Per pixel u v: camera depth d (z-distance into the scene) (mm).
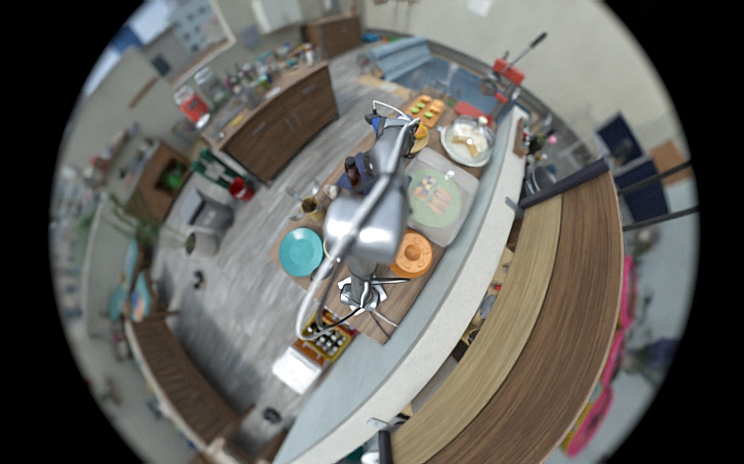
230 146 847
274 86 926
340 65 2158
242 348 1100
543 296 215
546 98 1663
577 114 1330
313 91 1149
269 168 1331
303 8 1170
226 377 979
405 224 139
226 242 1355
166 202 1292
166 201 1287
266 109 913
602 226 130
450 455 113
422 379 314
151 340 521
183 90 408
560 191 269
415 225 617
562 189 261
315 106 1304
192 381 632
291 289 1273
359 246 136
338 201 138
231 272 1284
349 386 471
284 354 865
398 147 141
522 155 466
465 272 382
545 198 325
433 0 1204
